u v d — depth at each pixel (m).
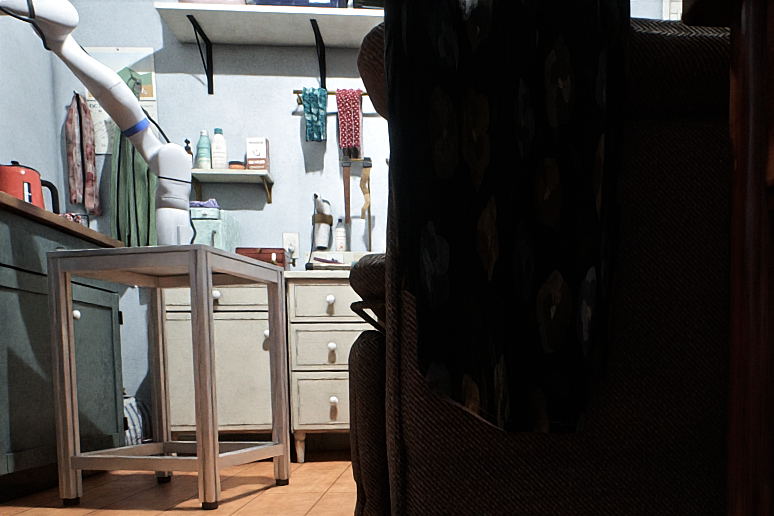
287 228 3.166
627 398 0.499
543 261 0.461
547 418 0.467
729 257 0.421
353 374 0.632
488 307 0.443
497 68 0.427
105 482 2.347
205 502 1.843
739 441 0.412
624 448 0.508
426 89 0.422
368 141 3.174
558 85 0.443
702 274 0.497
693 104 0.501
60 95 3.039
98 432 2.430
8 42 2.715
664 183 0.494
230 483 2.293
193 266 1.801
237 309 2.731
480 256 0.446
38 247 2.066
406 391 0.496
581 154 0.438
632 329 0.495
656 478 0.506
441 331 0.449
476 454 0.502
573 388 0.452
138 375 3.149
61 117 3.045
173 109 3.086
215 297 2.691
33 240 2.040
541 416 0.469
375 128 3.173
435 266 0.441
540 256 0.461
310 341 2.716
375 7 2.853
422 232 0.432
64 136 3.052
